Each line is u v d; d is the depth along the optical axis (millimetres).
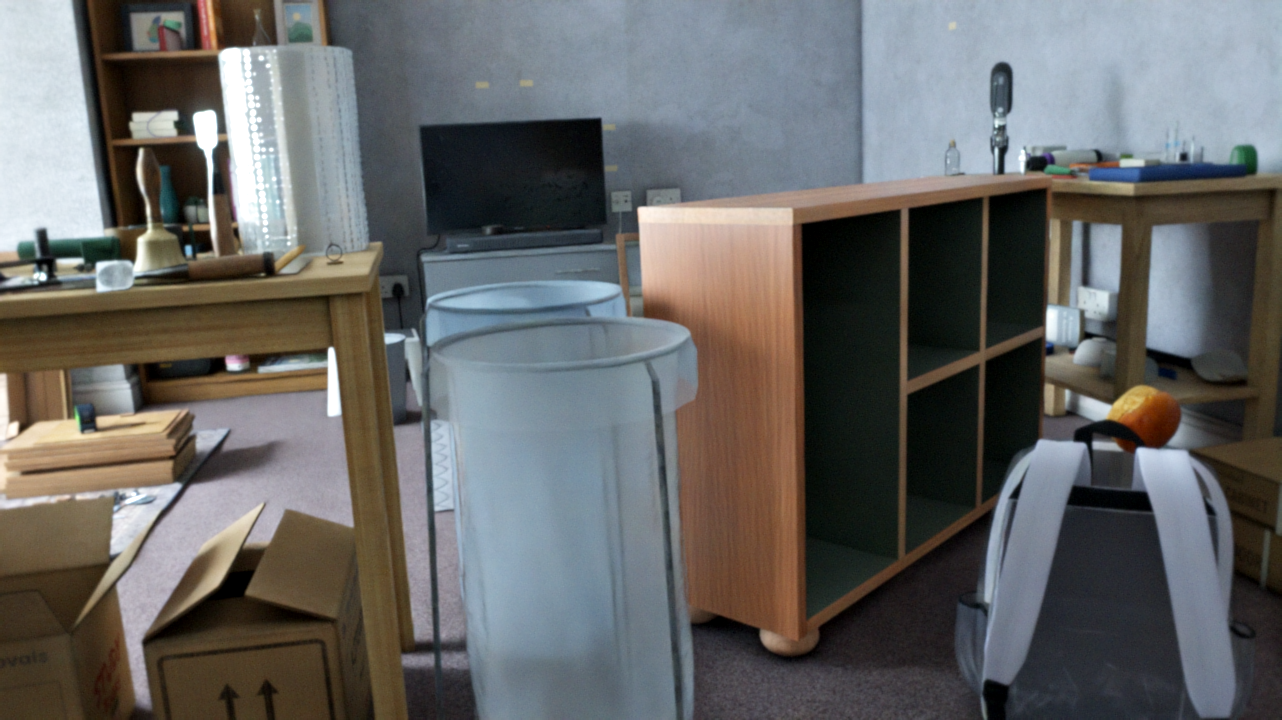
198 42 3850
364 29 3986
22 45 3412
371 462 1277
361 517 1288
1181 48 2570
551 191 4059
